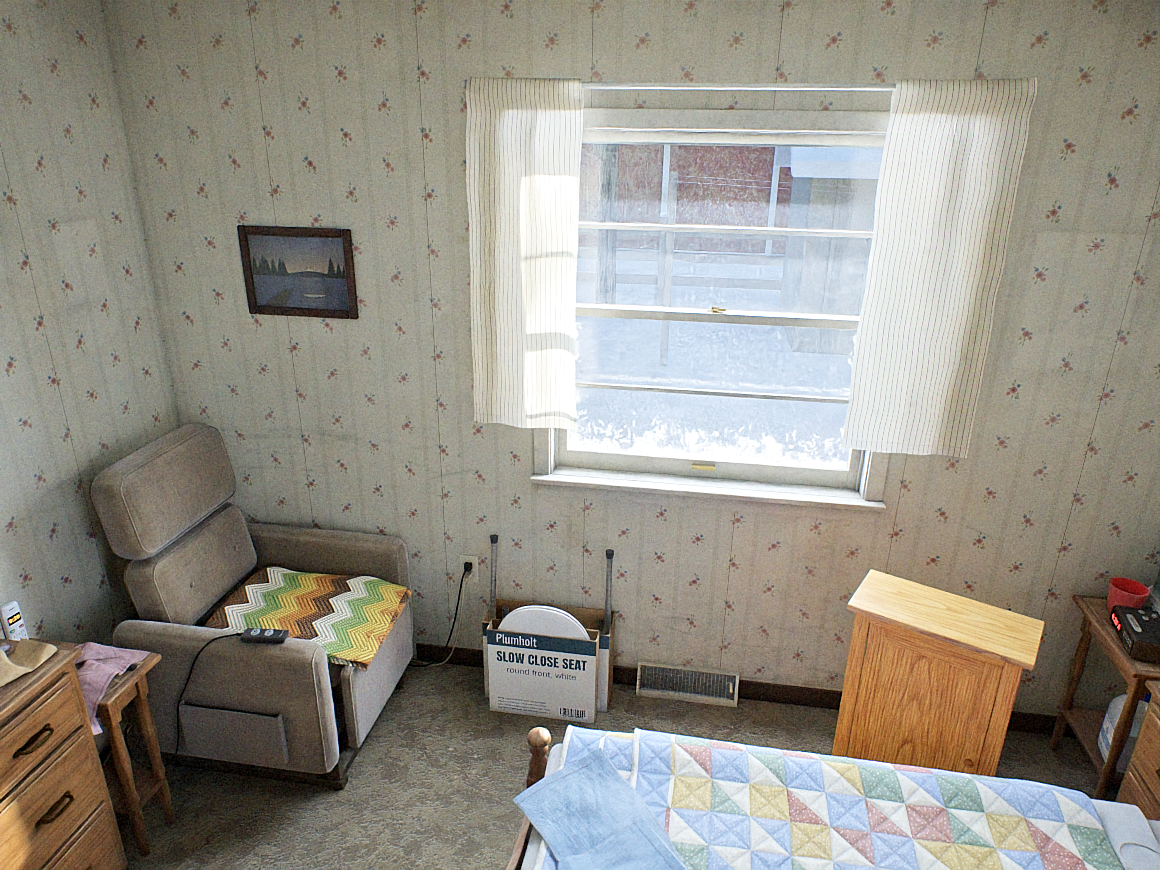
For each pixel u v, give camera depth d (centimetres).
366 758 267.9
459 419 276.8
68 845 195.1
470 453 281.0
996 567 264.1
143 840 228.7
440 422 278.5
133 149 260.7
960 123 210.8
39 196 228.0
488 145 233.4
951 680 205.1
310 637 246.3
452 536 294.8
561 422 262.5
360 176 251.6
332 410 283.8
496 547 286.1
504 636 277.4
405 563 288.4
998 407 245.0
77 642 254.6
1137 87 209.1
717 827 163.1
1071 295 230.0
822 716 290.3
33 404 231.1
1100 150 215.7
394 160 248.0
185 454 252.4
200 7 240.8
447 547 296.9
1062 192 220.8
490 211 239.7
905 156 215.5
